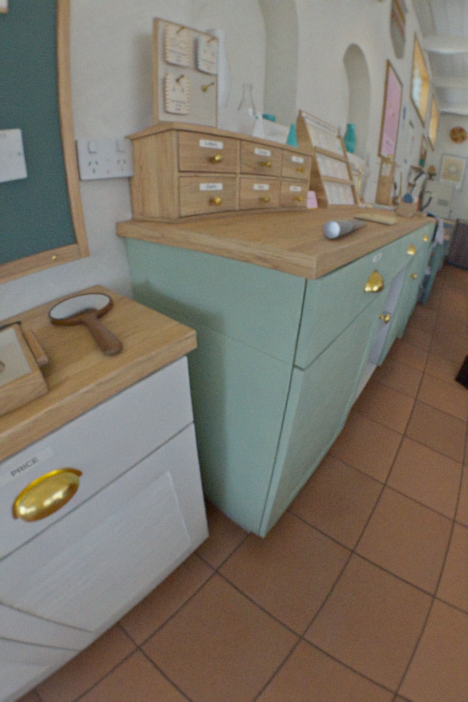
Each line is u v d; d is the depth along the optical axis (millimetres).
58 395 269
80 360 324
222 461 697
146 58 395
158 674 481
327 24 694
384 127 1469
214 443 681
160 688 450
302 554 794
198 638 575
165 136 394
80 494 323
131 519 438
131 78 400
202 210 499
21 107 283
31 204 370
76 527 334
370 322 762
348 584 697
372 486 999
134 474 399
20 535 260
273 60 734
